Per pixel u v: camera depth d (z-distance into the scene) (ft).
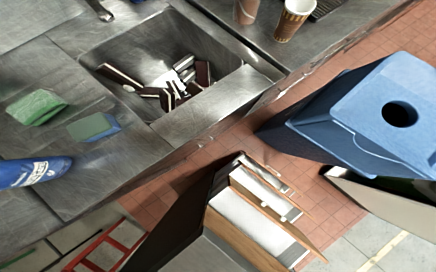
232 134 3.920
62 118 0.953
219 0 1.112
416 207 1.862
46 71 1.008
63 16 1.038
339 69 4.251
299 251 1.715
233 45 1.053
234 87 1.003
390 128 1.236
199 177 3.738
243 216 1.907
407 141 1.220
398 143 1.206
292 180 3.749
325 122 1.213
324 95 1.580
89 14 1.082
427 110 1.264
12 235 0.688
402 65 1.252
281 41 1.047
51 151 0.923
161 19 1.155
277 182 3.271
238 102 0.986
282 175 3.766
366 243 3.536
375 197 2.486
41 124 0.950
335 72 4.234
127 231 3.525
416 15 4.566
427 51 4.372
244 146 3.873
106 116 0.887
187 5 1.102
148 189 3.680
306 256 3.479
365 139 1.127
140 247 1.800
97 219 3.560
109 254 3.444
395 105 1.751
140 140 0.940
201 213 1.407
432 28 4.498
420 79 1.247
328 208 3.652
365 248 3.518
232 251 1.064
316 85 4.165
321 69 4.245
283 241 1.866
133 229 3.533
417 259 3.492
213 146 3.865
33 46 1.036
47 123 0.951
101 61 1.162
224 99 0.989
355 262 3.469
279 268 1.361
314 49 1.055
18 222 0.737
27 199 0.839
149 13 1.088
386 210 2.622
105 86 1.019
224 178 2.278
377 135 1.170
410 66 1.239
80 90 0.989
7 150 0.922
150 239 1.819
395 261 3.481
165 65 1.621
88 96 0.983
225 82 1.008
